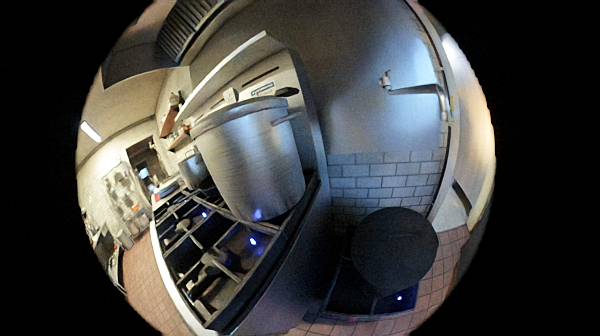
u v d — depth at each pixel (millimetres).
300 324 389
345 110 511
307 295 417
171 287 143
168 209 560
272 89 435
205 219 376
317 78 496
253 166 264
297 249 323
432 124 306
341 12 253
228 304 118
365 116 479
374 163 553
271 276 214
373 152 533
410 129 388
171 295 116
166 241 355
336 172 678
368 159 561
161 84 1235
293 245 306
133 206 1437
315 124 493
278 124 279
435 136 315
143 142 3389
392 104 391
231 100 358
